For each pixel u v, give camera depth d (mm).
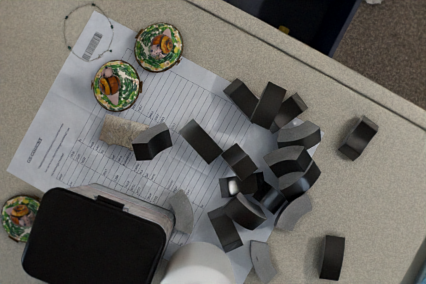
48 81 732
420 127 737
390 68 1661
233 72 734
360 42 1663
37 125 730
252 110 711
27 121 730
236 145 712
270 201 691
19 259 725
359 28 1664
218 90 733
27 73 732
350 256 727
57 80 732
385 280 727
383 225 729
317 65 735
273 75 734
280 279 726
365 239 728
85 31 734
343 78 734
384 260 728
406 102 734
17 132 730
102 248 536
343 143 717
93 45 733
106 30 734
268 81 734
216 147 710
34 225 541
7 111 731
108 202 548
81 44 733
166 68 718
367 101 734
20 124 730
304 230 728
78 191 586
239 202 689
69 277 537
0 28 734
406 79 1661
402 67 1662
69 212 539
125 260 537
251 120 692
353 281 726
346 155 723
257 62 734
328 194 730
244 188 710
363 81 734
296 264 727
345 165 731
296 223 728
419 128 734
